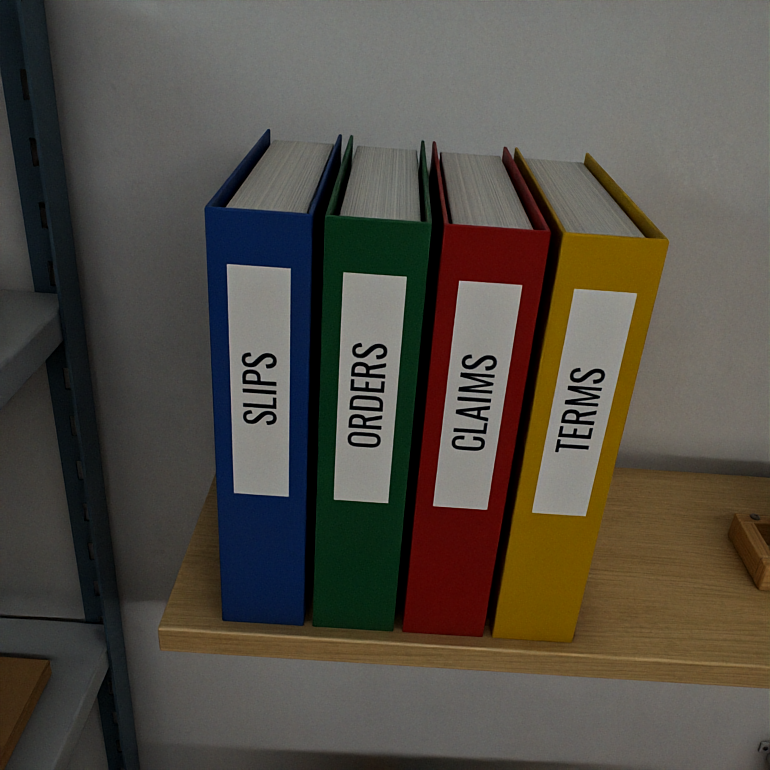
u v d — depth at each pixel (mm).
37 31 563
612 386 453
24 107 602
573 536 506
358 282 426
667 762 979
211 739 973
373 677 917
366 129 626
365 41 596
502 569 524
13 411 755
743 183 641
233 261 422
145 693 936
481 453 476
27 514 813
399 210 448
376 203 457
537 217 440
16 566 847
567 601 532
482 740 966
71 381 673
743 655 552
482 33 592
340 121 623
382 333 440
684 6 581
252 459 481
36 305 646
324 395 460
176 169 643
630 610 583
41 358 616
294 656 547
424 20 588
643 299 428
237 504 498
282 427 470
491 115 619
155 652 904
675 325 701
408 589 529
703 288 684
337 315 436
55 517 814
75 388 679
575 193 510
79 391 689
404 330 439
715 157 632
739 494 724
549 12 584
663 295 688
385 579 525
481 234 413
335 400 461
